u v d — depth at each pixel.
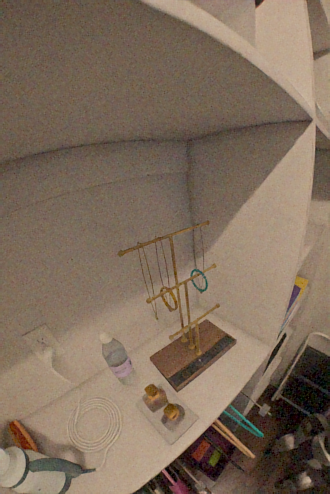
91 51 0.068
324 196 0.608
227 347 0.557
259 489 0.759
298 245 0.359
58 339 0.430
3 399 0.356
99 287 0.465
